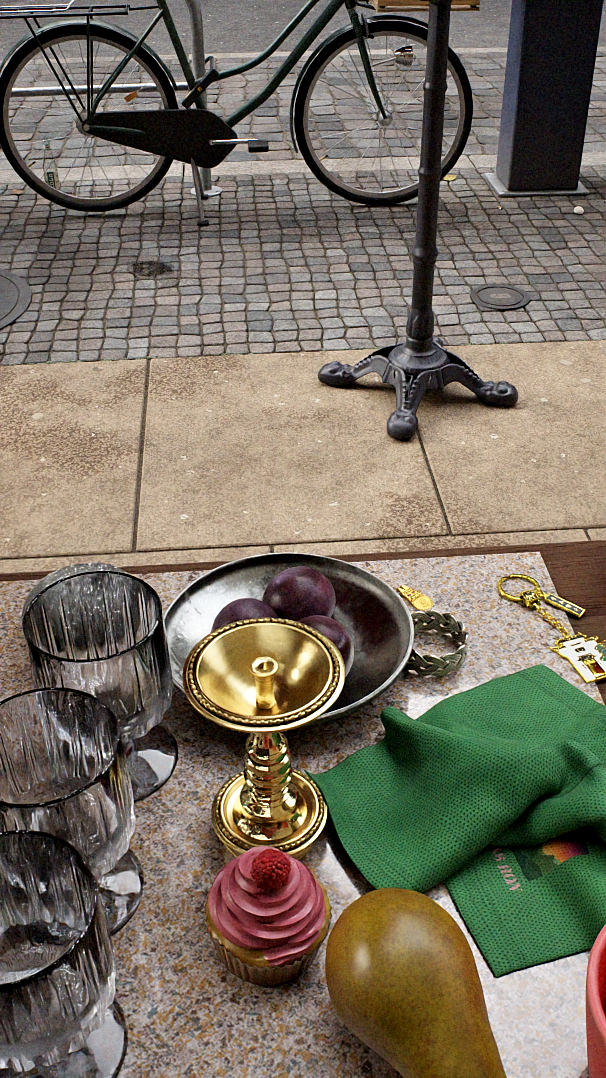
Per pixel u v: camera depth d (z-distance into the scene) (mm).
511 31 4050
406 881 571
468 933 559
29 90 4001
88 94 3750
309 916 525
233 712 514
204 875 590
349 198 4122
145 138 3879
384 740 667
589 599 785
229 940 519
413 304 2762
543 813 587
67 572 739
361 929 483
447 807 591
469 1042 456
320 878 588
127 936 559
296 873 523
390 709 662
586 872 565
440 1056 453
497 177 4406
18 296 3470
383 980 465
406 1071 463
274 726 509
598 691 705
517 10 3952
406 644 708
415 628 748
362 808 624
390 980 464
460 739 613
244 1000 529
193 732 677
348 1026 487
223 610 696
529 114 4081
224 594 763
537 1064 501
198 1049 508
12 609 776
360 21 3735
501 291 3470
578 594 790
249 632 565
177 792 638
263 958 515
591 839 601
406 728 640
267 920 513
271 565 779
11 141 3891
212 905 528
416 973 465
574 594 790
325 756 660
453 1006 462
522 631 754
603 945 448
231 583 768
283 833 592
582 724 667
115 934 560
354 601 758
